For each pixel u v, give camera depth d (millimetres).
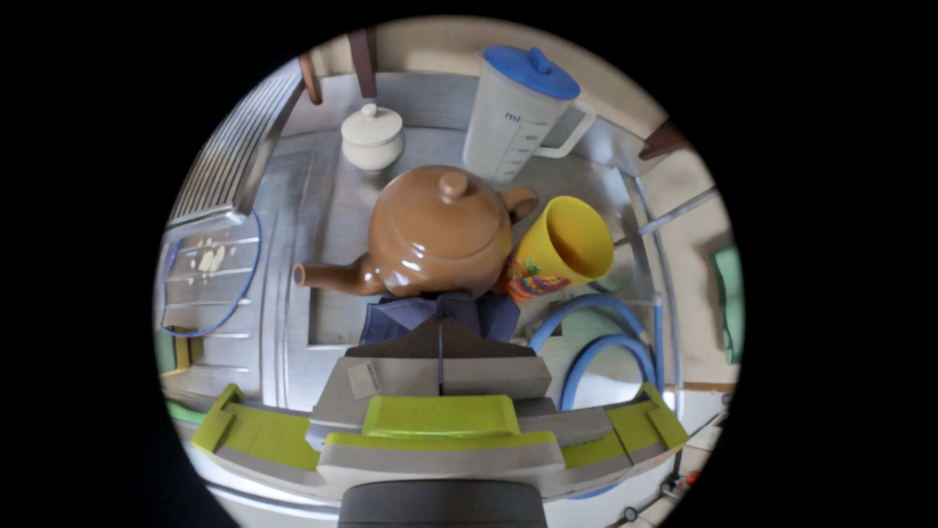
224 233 243
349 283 187
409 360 78
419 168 179
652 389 74
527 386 73
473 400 50
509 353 86
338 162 283
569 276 174
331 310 253
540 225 175
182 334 188
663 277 356
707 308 284
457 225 153
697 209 277
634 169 367
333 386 66
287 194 262
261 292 244
